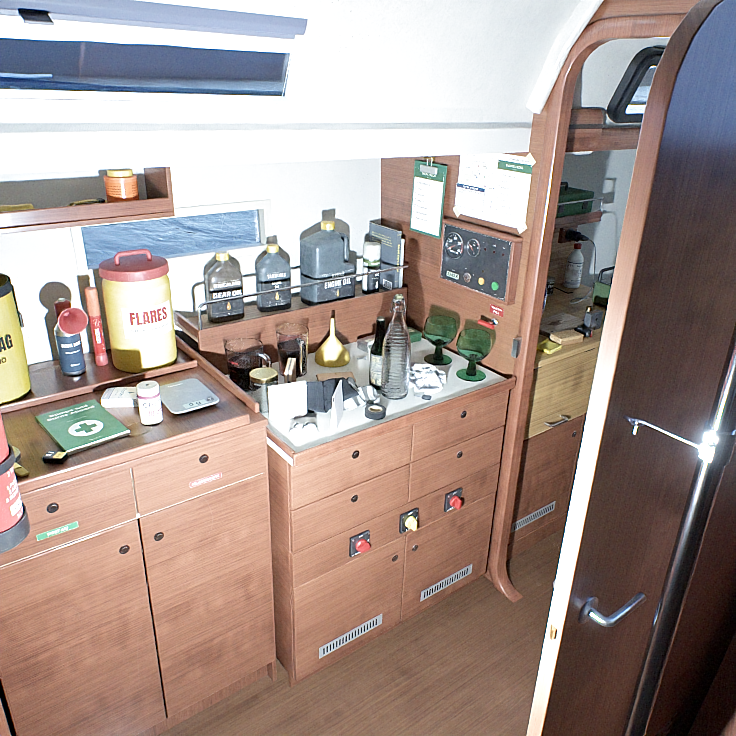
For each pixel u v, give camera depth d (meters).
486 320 2.202
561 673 1.065
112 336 1.863
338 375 2.102
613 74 1.952
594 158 3.117
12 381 1.675
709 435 0.800
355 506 1.886
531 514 2.593
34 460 1.466
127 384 1.824
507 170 1.983
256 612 1.906
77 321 1.773
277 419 1.834
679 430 1.011
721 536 1.320
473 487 2.215
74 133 1.163
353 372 2.151
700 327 0.930
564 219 2.747
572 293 2.934
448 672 2.115
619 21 1.591
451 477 2.119
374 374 2.014
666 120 0.704
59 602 1.504
